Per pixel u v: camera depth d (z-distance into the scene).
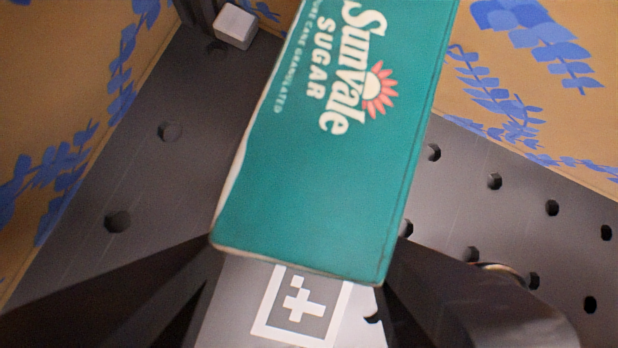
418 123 0.107
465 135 0.306
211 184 0.248
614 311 0.318
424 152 0.306
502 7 0.168
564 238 0.316
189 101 0.252
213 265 0.118
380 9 0.109
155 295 0.081
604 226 0.336
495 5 0.169
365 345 0.258
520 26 0.175
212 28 0.253
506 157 0.313
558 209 0.320
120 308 0.074
